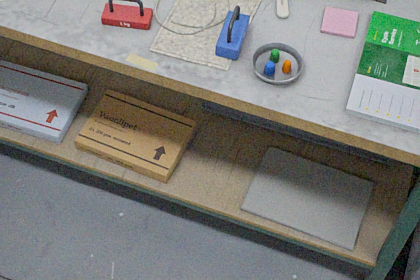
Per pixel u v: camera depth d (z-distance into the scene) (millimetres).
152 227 2189
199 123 2146
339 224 1949
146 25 1561
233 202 1995
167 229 2186
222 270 2114
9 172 2289
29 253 2131
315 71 1521
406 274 2020
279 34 1579
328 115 1456
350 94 1470
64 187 2262
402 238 1739
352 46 1564
